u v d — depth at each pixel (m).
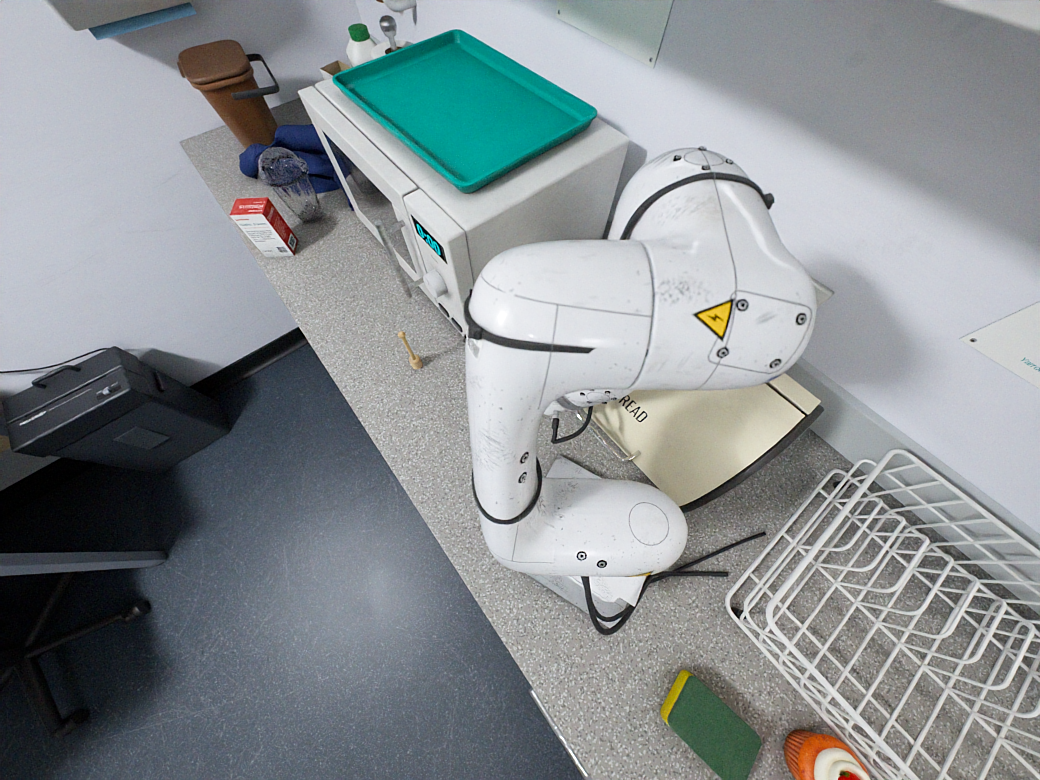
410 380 0.657
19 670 1.102
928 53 0.315
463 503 0.562
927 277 0.399
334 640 1.229
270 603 1.277
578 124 0.513
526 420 0.190
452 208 0.468
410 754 1.102
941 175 0.349
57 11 0.686
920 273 0.402
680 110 0.501
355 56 0.861
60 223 0.957
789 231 0.481
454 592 1.290
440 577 1.311
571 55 0.584
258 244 0.759
